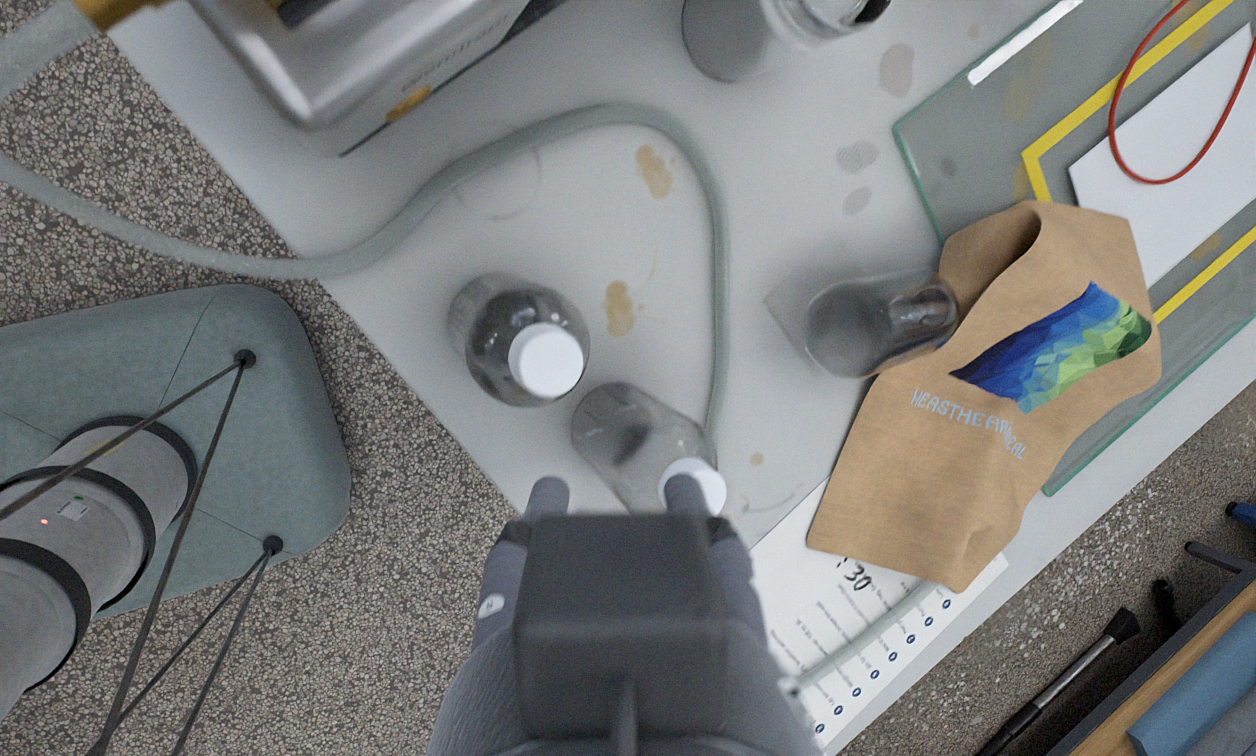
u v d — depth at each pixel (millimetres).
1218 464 2083
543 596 103
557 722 103
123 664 1219
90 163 1023
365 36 238
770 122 442
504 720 115
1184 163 557
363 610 1336
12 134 986
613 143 413
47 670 634
